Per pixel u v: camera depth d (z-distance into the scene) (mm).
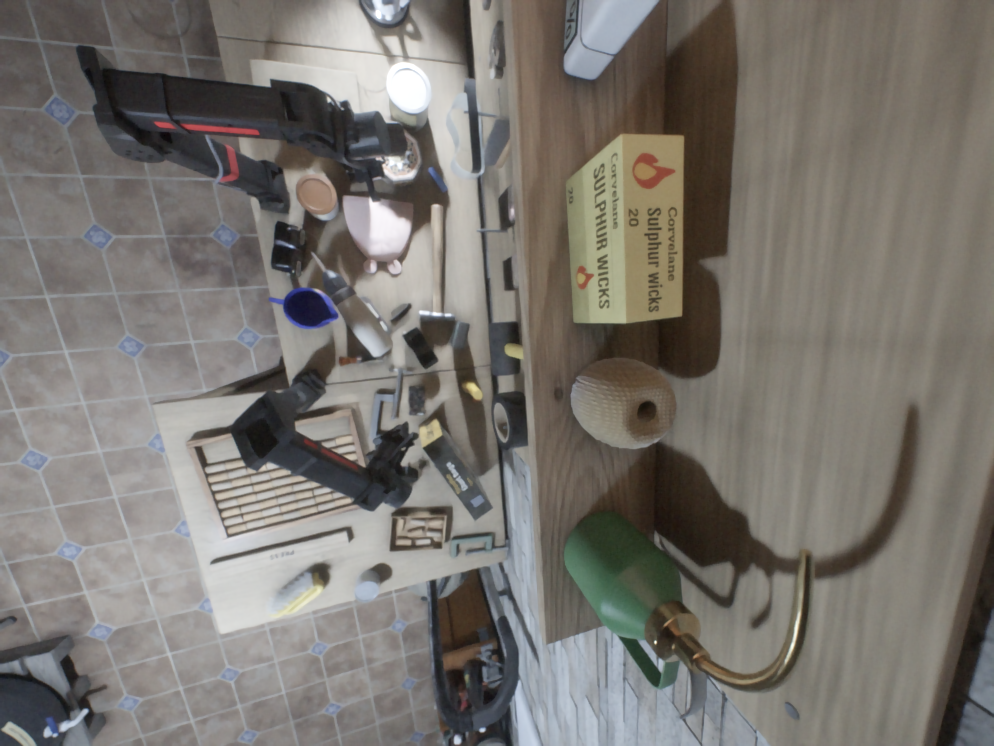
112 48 1347
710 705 379
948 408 156
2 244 1365
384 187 920
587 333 306
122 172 1421
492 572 1718
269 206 788
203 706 1919
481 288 1039
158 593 1751
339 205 895
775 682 176
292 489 981
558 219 280
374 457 816
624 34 220
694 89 259
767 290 226
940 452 160
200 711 1919
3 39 1267
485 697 1659
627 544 293
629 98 277
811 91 190
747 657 277
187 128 494
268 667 1978
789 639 166
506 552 1224
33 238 1387
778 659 173
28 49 1288
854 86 173
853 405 190
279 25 801
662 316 236
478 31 733
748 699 281
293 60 819
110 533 1646
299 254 854
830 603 213
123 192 1433
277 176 751
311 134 524
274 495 972
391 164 871
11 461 1497
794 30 194
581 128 271
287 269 819
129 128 473
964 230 145
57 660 1607
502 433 744
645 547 289
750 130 224
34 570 1592
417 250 971
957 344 151
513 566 1227
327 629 2032
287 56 815
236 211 1547
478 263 1023
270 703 2021
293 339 928
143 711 1838
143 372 1564
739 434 259
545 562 340
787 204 208
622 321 232
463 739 1951
